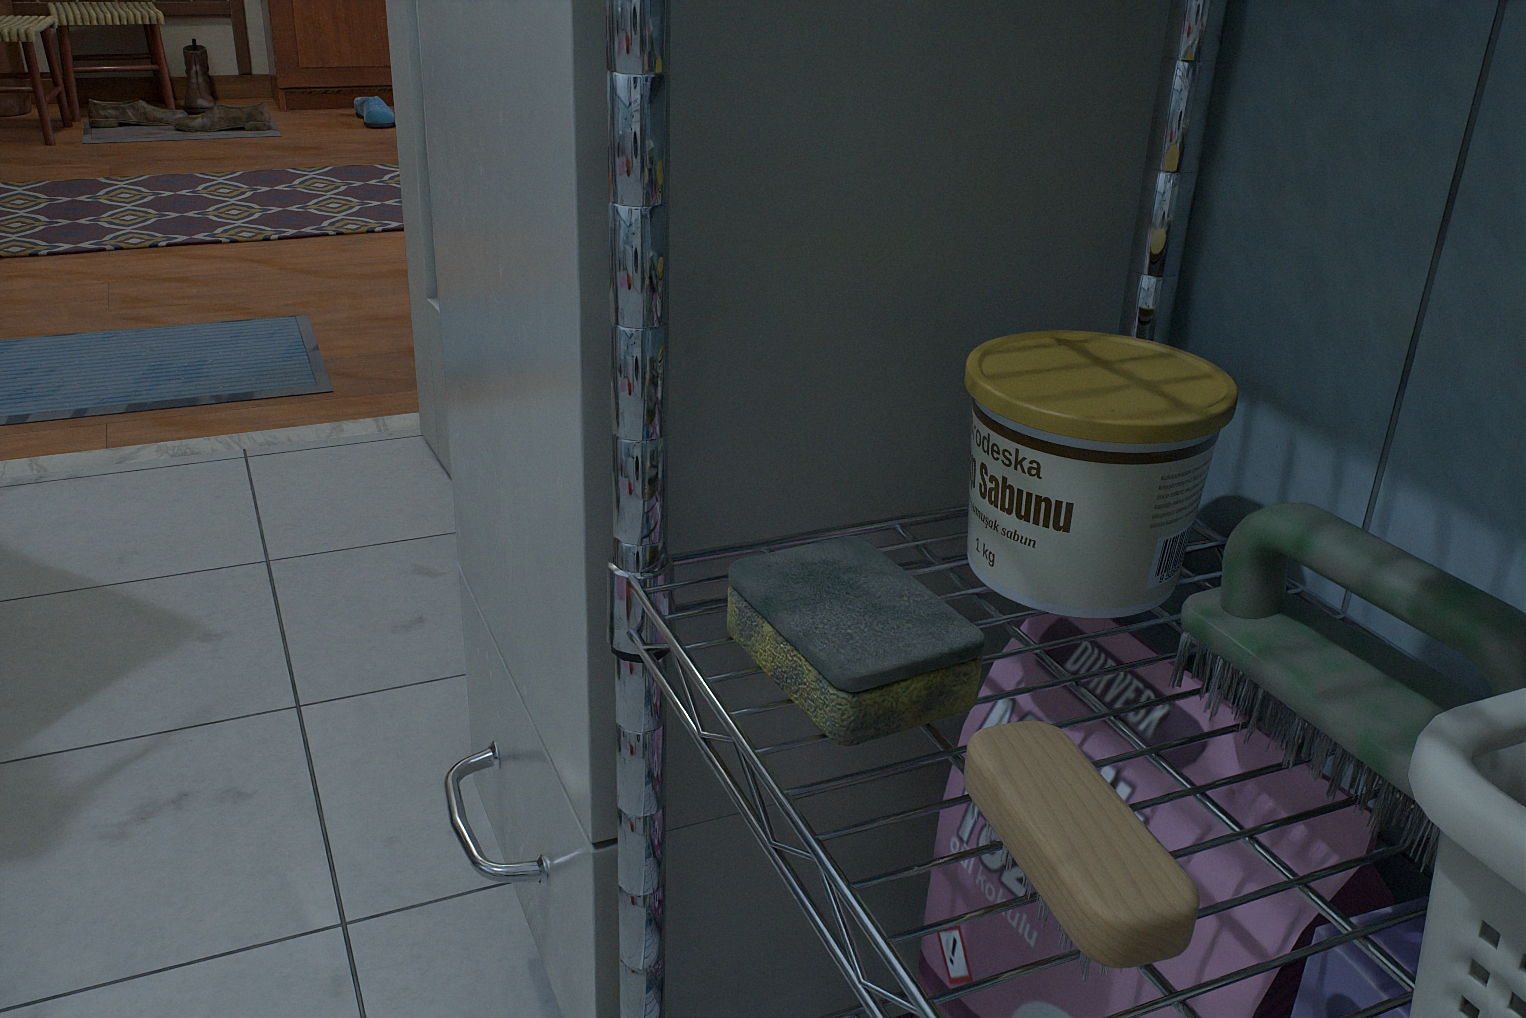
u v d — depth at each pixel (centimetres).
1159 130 63.5
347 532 170.2
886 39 59.6
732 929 79.2
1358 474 59.5
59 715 132.8
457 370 88.9
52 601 152.3
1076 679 54.4
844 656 49.0
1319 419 61.1
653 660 59.4
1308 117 59.2
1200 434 54.6
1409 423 56.6
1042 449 55.4
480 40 69.0
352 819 120.4
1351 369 59.0
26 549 163.0
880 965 86.1
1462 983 34.3
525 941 107.7
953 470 71.5
